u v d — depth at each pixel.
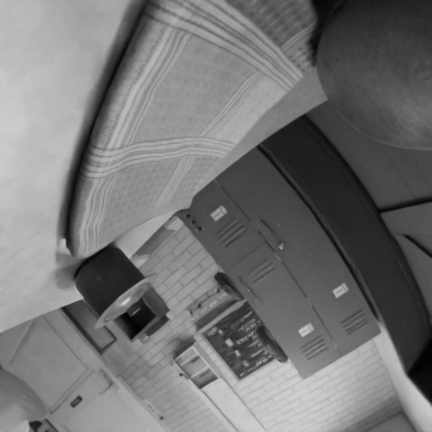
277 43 0.070
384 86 0.057
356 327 1.360
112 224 0.188
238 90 0.110
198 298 2.071
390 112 0.069
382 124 0.082
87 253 0.189
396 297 1.139
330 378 2.121
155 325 2.027
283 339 1.508
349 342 1.411
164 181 0.186
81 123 0.087
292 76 0.110
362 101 0.076
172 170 0.178
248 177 1.124
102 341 2.376
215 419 2.606
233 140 0.177
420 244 0.816
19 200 0.107
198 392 2.446
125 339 2.338
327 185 0.982
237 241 1.306
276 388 2.289
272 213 1.191
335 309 1.347
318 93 0.169
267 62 0.086
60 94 0.062
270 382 2.275
